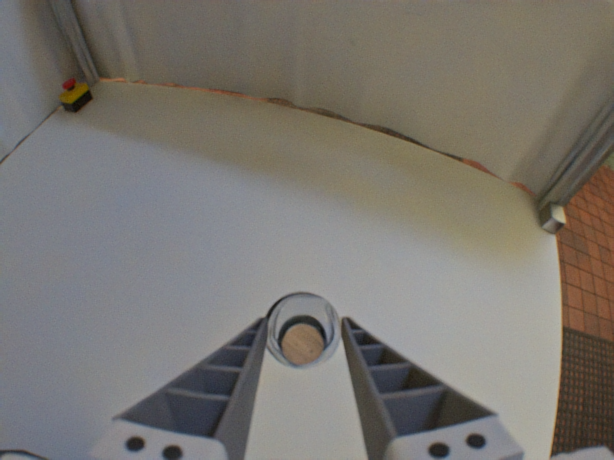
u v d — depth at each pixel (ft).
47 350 0.883
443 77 1.255
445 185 1.456
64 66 1.831
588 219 5.275
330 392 0.912
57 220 1.263
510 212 1.377
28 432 0.670
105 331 0.973
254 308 1.078
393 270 1.179
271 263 1.184
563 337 3.692
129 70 1.981
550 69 0.917
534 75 1.001
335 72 1.530
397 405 0.206
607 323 3.753
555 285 1.128
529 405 0.825
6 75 1.340
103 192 1.375
